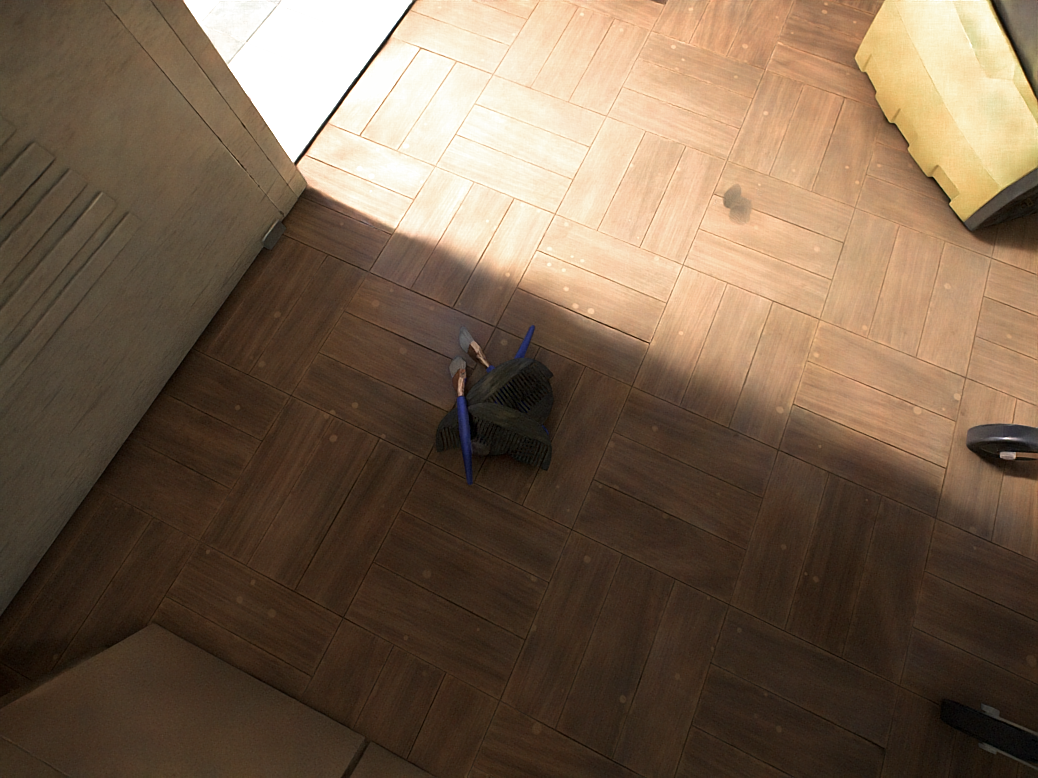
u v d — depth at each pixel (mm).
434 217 657
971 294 629
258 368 594
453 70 731
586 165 683
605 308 620
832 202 668
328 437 570
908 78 636
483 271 634
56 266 412
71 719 386
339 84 716
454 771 476
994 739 431
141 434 569
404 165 681
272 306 617
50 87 360
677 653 508
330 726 473
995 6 587
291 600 519
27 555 504
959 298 628
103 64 385
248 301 619
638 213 661
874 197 671
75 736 375
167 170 470
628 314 618
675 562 533
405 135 696
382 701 493
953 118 597
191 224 519
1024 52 536
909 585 528
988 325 617
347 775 441
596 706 493
